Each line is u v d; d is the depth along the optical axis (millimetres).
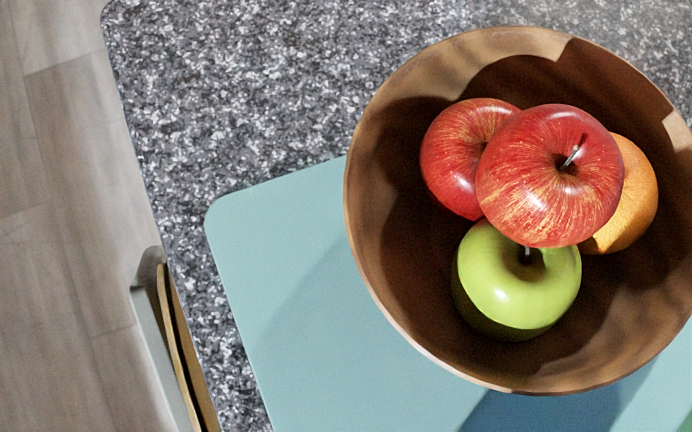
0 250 1648
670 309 473
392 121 513
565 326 514
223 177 556
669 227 510
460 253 480
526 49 516
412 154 536
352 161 472
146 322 651
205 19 589
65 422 1559
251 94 574
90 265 1651
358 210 483
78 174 1704
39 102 1746
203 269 537
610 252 492
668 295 485
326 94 577
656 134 511
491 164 425
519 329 467
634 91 508
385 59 587
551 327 515
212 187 553
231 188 554
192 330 527
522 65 528
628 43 604
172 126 564
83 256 1656
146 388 1589
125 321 1624
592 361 482
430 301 512
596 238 479
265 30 589
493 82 539
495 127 480
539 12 606
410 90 508
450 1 604
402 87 499
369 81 582
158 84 573
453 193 480
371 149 500
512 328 467
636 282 515
